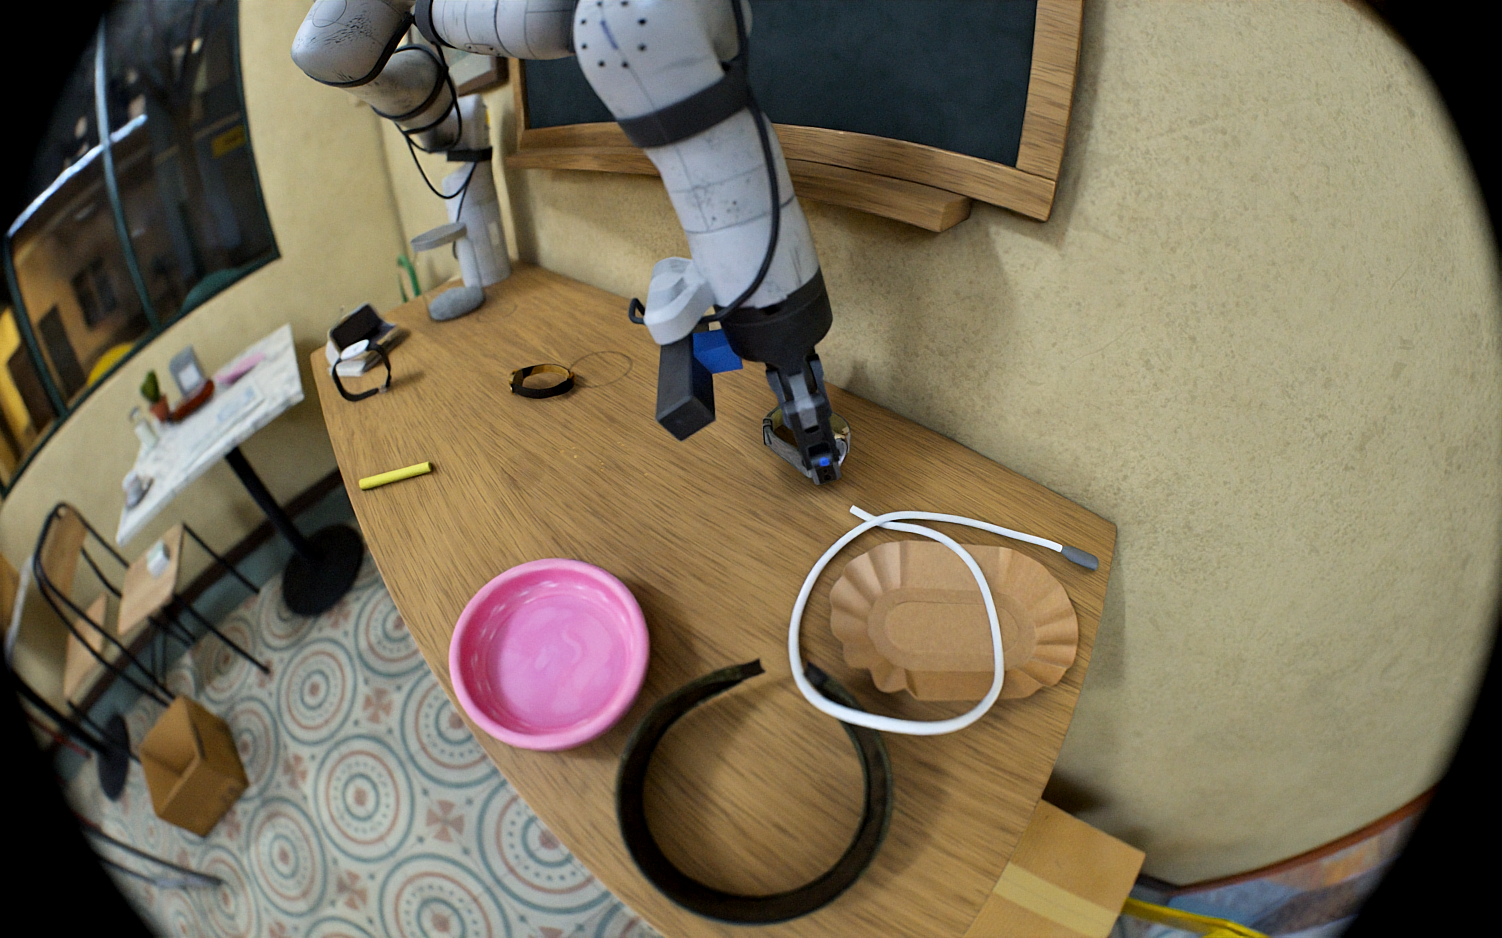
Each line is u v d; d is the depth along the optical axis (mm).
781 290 266
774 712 242
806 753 222
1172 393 261
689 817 193
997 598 294
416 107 350
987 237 309
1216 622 289
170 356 729
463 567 304
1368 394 125
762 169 222
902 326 402
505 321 599
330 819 614
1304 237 134
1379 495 128
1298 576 208
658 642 274
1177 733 360
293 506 1341
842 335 450
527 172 647
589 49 161
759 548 331
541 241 724
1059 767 545
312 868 480
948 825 183
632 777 191
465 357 528
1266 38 81
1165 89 160
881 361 436
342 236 1170
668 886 145
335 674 942
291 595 1080
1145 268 237
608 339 552
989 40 211
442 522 334
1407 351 85
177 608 859
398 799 728
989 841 172
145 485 484
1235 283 190
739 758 220
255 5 411
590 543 329
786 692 251
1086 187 238
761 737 230
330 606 1100
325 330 1262
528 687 236
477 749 885
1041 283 299
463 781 813
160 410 651
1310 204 120
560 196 624
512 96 568
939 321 375
